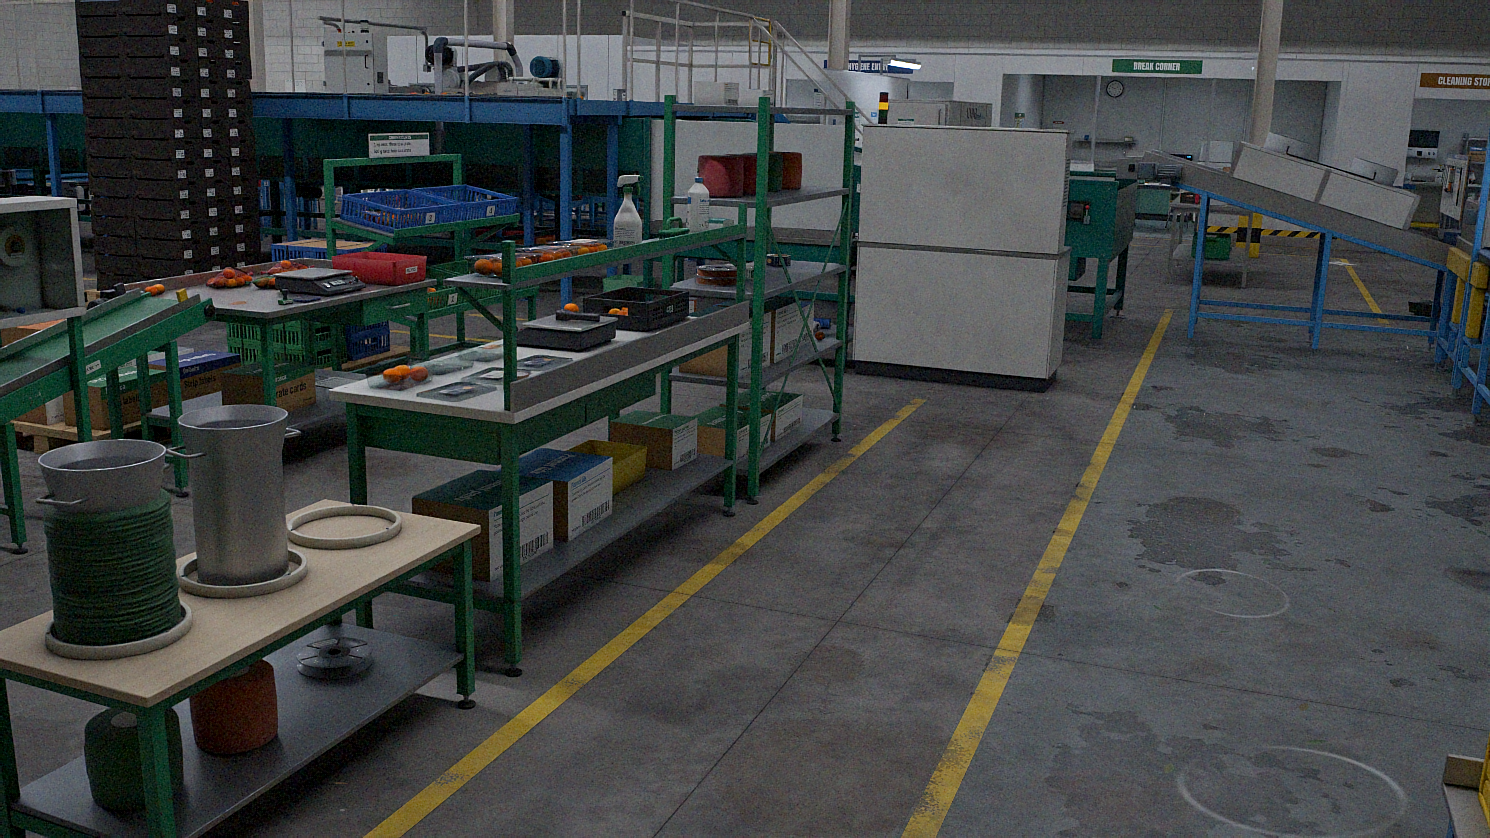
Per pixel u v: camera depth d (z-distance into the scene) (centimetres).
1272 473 651.3
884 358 862.1
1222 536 550.2
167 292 616.8
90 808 284.5
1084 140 2332.8
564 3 990.7
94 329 547.6
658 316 522.6
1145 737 368.9
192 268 1035.8
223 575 311.9
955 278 832.8
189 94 1012.2
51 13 2868.8
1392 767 353.3
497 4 2060.7
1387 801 335.2
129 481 270.9
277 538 317.7
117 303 569.4
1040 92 2337.9
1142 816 326.6
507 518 387.6
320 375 704.8
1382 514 586.3
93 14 1010.3
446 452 399.0
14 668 270.6
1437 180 2102.7
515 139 1150.0
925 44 2427.2
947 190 823.1
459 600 369.5
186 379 670.8
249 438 305.0
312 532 358.0
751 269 602.8
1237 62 1851.0
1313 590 488.3
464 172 1177.0
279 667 359.7
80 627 273.7
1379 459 683.7
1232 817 326.7
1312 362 959.6
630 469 511.3
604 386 427.5
